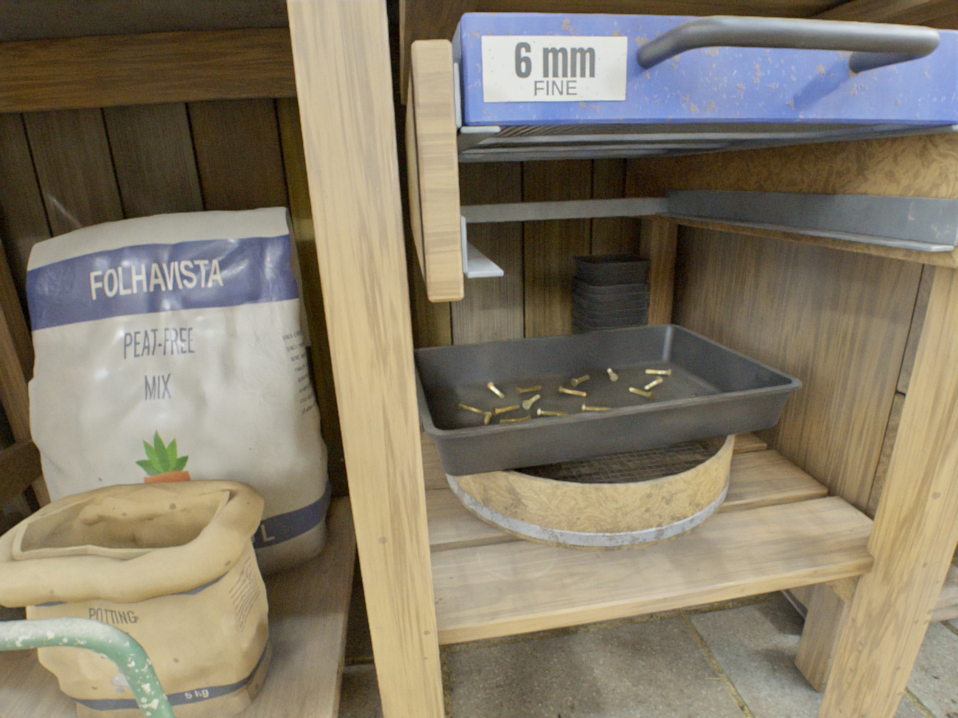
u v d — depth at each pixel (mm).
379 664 355
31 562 421
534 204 665
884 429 487
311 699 523
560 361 703
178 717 496
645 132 390
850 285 514
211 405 619
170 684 476
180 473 629
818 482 554
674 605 420
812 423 582
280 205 796
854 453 525
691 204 634
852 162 398
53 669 471
